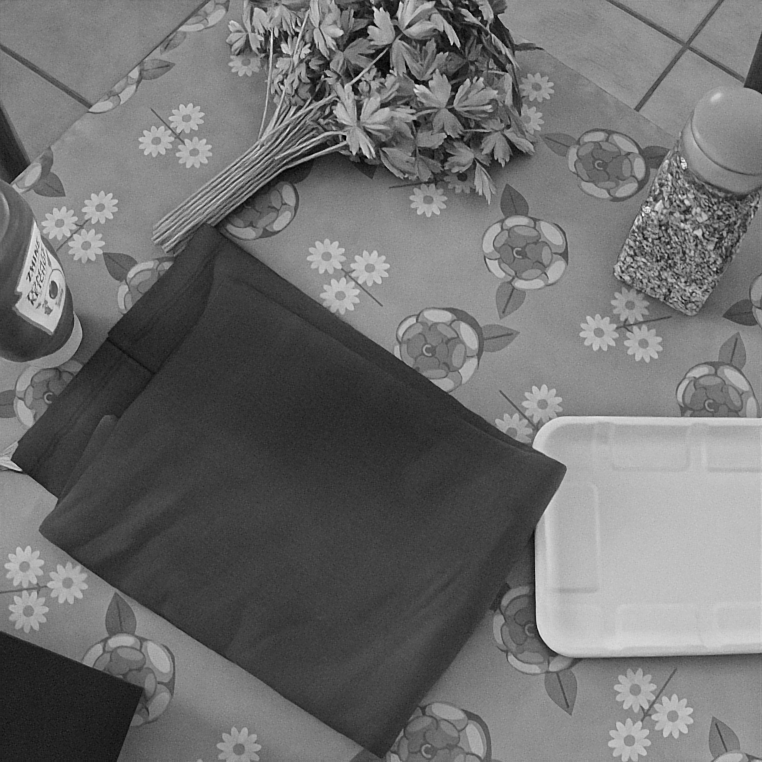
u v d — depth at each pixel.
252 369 0.660
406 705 0.580
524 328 0.679
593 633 0.608
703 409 0.659
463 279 0.691
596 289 0.688
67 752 0.484
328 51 0.655
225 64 0.752
